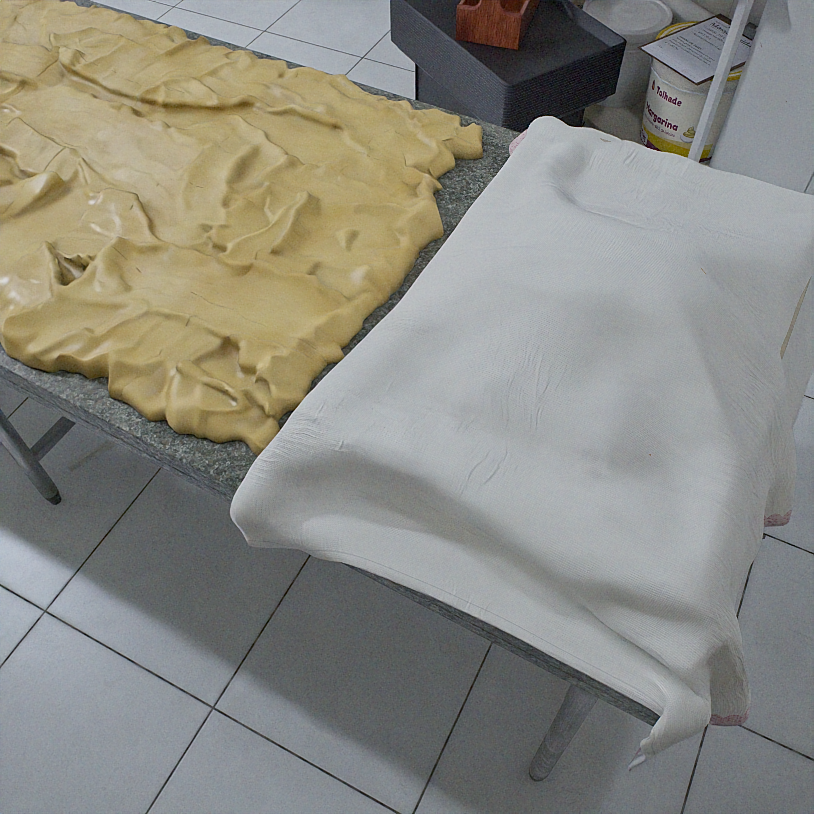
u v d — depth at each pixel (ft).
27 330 3.431
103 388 3.364
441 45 7.305
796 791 4.904
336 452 2.808
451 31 7.397
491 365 2.795
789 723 5.145
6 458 6.437
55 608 5.674
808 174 6.394
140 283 3.600
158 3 10.789
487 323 2.861
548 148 3.732
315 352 3.387
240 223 3.799
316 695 5.293
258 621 5.601
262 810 4.882
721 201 3.549
